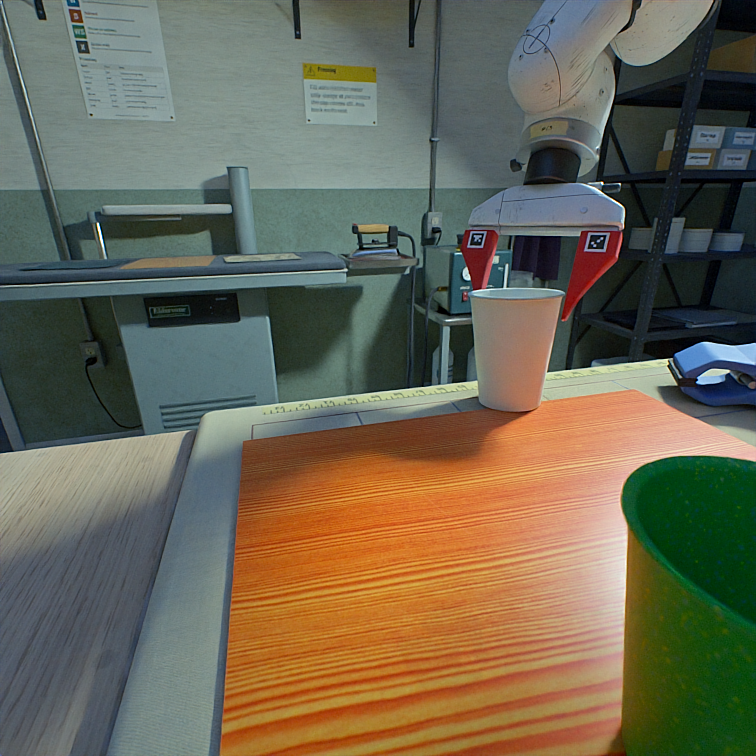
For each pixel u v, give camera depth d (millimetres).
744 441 371
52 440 1957
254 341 1579
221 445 376
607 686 181
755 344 447
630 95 1905
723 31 2065
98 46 1519
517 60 384
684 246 1978
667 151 1810
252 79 1666
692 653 109
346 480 319
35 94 1524
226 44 1608
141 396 1547
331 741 163
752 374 410
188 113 1654
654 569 115
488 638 201
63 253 1713
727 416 415
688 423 395
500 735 165
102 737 186
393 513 284
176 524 285
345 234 1959
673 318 2196
